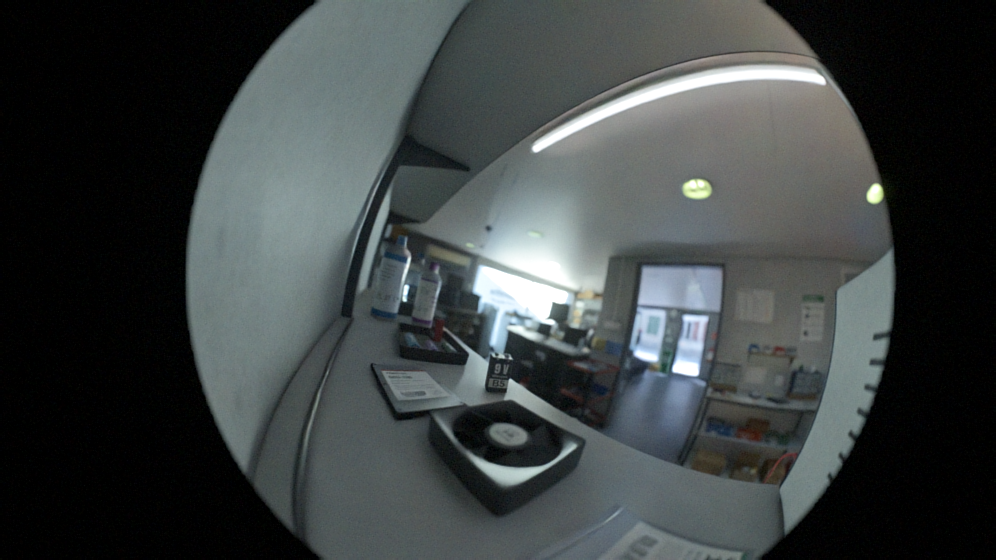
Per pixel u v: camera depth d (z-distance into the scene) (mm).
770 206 781
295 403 60
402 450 87
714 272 2236
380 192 330
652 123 708
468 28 127
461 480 79
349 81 55
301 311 111
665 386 4246
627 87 572
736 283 1541
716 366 1406
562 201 1669
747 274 1461
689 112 564
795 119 227
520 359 3069
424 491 62
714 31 57
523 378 3069
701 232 1469
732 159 670
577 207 1711
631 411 2736
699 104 501
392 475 63
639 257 2469
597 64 169
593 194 1456
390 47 64
